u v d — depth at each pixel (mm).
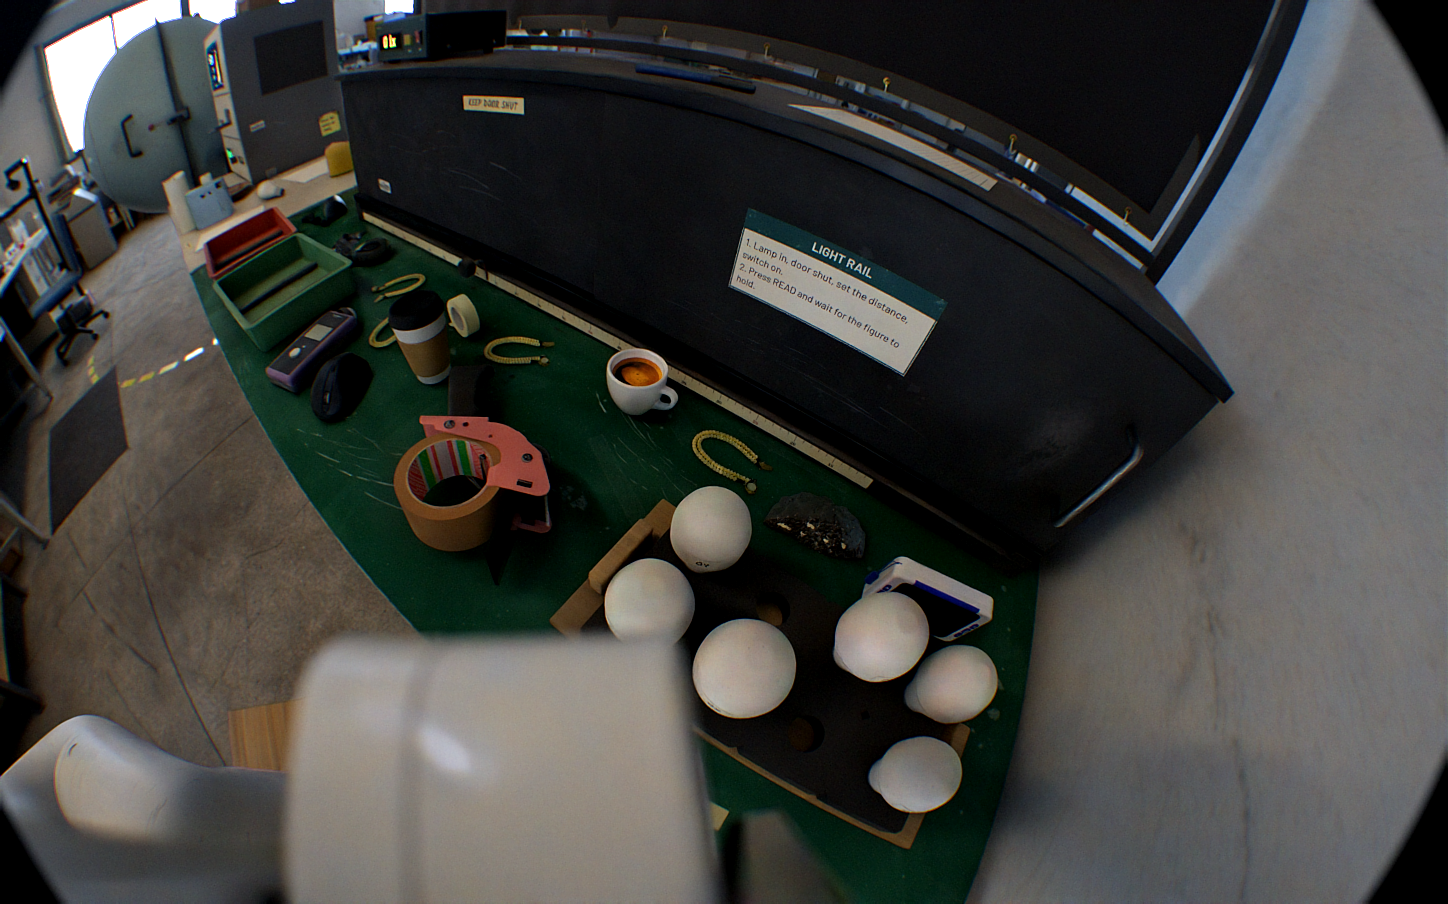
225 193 649
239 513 937
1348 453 110
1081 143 352
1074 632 376
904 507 480
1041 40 298
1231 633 178
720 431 514
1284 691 108
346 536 339
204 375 1190
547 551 383
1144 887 115
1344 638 77
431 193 569
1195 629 217
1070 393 304
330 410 404
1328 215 124
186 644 644
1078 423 313
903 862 253
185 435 1008
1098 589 373
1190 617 228
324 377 407
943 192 267
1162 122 268
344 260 524
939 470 429
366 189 659
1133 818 167
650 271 460
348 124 557
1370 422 91
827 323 395
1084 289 251
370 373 461
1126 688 260
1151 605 283
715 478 471
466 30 466
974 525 440
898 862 253
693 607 281
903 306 346
